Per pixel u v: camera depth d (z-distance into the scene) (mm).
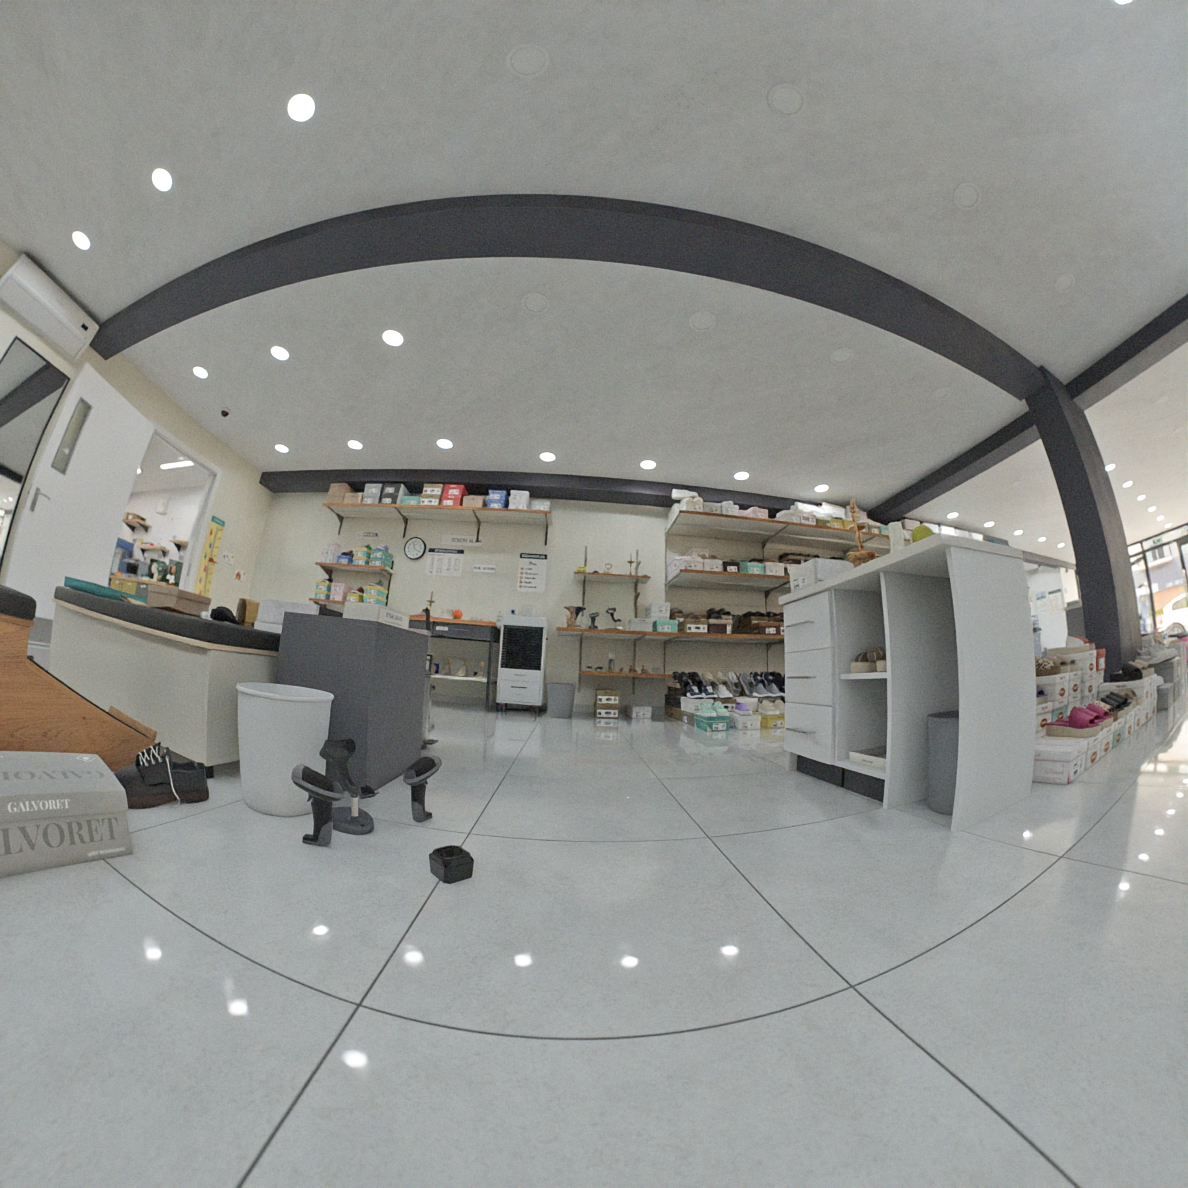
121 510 1743
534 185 1252
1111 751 636
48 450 843
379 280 1677
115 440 1526
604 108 890
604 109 894
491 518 4093
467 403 2893
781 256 1414
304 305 1716
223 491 3143
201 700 708
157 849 303
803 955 372
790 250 1371
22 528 708
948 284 1355
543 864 701
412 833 755
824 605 1339
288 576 3831
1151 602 3072
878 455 3189
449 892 541
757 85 702
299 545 3928
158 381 1862
